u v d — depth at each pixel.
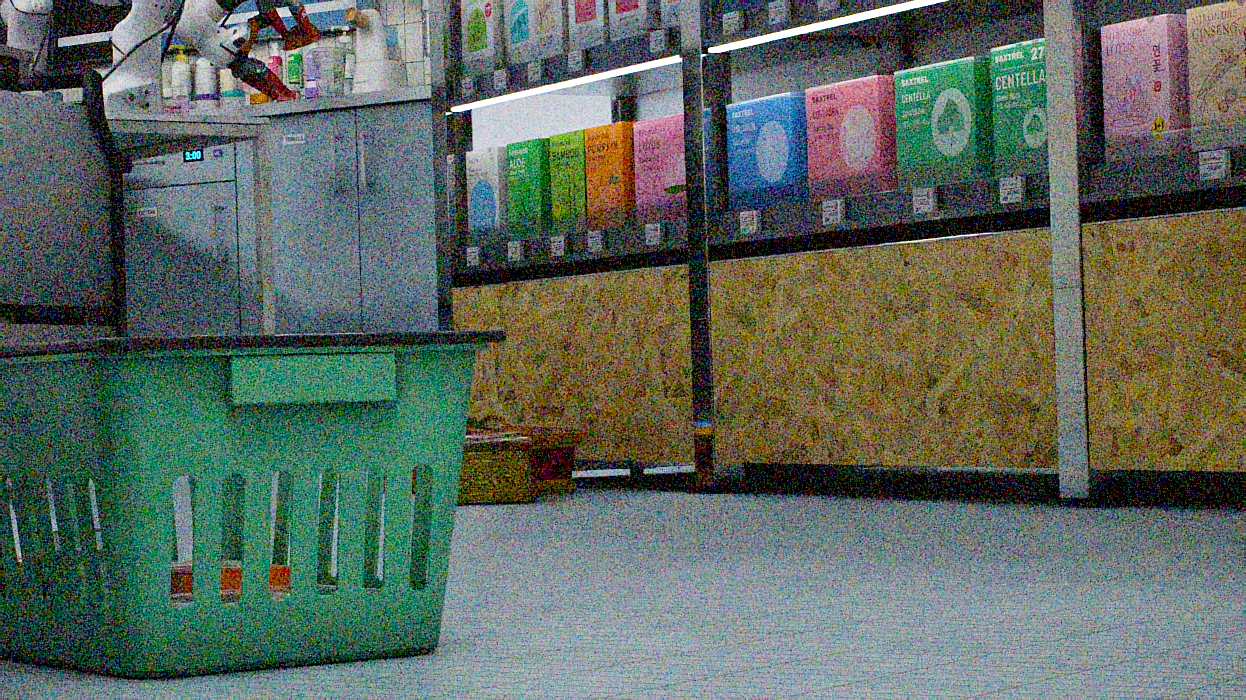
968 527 3.266
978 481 4.609
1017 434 3.750
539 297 4.942
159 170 7.250
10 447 1.921
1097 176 3.616
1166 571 2.472
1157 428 3.500
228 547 2.211
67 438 1.838
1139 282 3.524
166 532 1.798
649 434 4.613
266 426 1.831
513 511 4.057
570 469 4.690
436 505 1.908
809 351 4.188
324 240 6.933
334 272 6.916
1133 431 3.541
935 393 3.911
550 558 2.936
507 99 5.058
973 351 3.831
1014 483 4.482
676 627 2.069
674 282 4.531
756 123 4.356
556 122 5.391
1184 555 2.671
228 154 7.113
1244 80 3.389
